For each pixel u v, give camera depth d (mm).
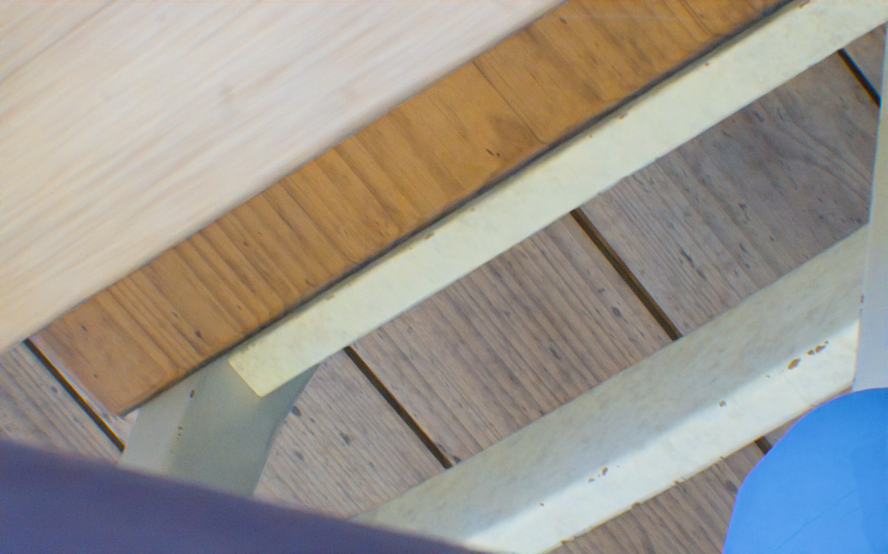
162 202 499
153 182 497
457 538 738
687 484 1469
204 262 890
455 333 1459
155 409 934
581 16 795
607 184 852
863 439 106
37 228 512
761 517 107
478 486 750
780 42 805
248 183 491
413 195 849
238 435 928
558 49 804
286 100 478
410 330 1468
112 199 503
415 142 838
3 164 506
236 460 921
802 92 1314
